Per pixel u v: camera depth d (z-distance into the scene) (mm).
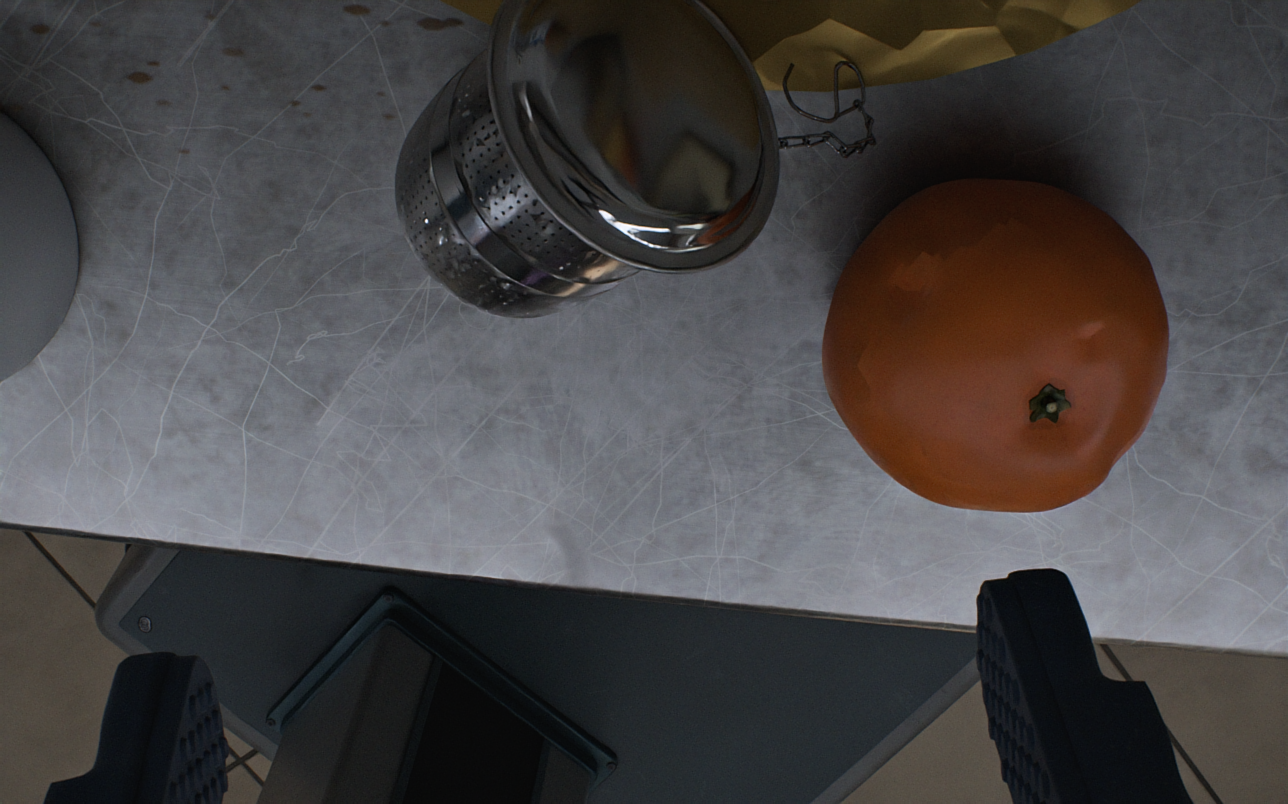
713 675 1235
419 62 425
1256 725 1514
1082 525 457
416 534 471
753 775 1262
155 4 424
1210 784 1538
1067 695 223
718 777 1265
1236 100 415
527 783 1190
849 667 1226
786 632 1219
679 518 464
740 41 410
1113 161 422
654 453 458
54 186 438
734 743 1253
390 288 446
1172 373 441
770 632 1220
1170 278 432
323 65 427
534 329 448
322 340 452
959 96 419
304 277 447
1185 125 418
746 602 471
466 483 464
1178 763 1532
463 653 1233
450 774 1142
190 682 243
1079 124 420
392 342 451
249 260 446
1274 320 434
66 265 442
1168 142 420
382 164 435
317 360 455
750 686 1236
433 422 459
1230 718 1513
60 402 464
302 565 1225
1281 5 406
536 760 1215
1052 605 239
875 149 425
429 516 468
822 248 435
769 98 423
